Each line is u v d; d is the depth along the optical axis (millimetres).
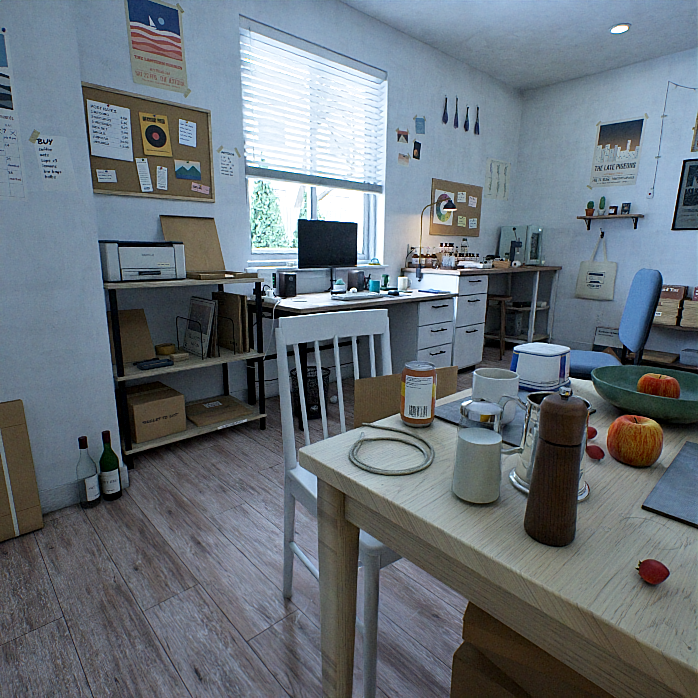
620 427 697
